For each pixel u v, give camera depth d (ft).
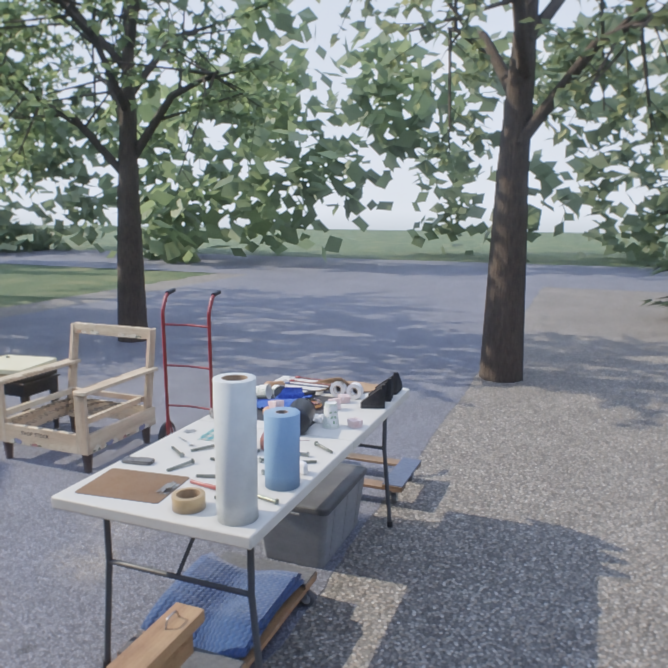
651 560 10.717
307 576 9.360
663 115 19.939
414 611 9.316
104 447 14.336
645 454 15.408
